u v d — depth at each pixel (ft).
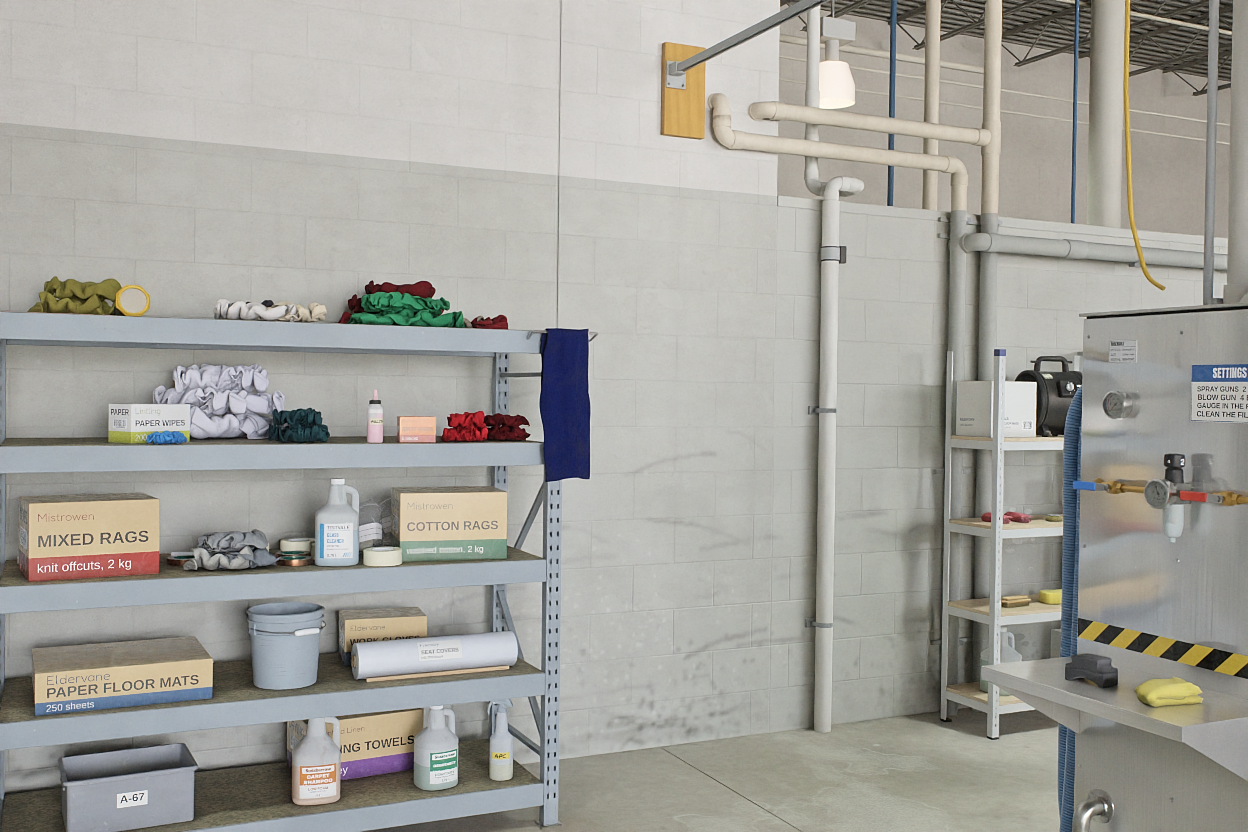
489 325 14.932
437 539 14.048
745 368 18.179
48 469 12.030
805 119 18.213
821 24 28.097
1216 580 8.953
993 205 19.732
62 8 14.126
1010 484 20.442
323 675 14.056
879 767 16.850
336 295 15.553
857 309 19.025
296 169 15.305
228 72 14.928
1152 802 9.464
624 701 17.436
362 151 15.656
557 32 16.770
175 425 13.071
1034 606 18.936
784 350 18.464
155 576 12.629
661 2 17.444
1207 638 9.020
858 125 18.611
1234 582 8.817
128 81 14.445
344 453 13.280
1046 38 49.219
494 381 16.041
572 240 16.933
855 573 19.119
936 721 19.268
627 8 17.215
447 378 16.204
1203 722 8.086
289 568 13.310
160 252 14.640
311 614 13.445
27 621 14.109
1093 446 10.014
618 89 17.183
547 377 14.066
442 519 14.060
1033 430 18.832
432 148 16.049
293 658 13.371
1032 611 18.559
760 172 18.213
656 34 17.420
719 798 15.475
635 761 16.976
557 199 16.864
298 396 15.373
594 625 17.208
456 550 14.117
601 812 14.903
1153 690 8.468
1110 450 9.853
